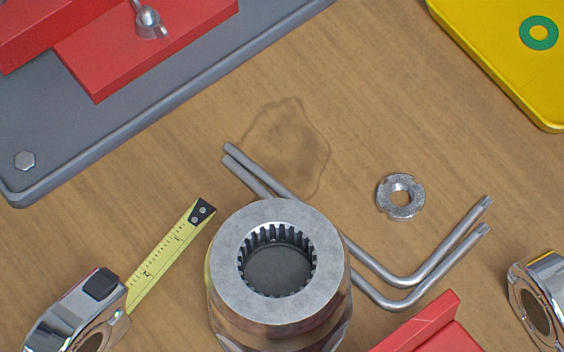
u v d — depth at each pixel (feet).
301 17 2.208
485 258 2.052
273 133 2.150
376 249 2.059
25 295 2.023
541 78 2.183
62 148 2.101
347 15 2.254
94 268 1.876
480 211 2.068
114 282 1.850
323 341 1.870
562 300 1.831
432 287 2.019
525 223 2.079
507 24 2.231
